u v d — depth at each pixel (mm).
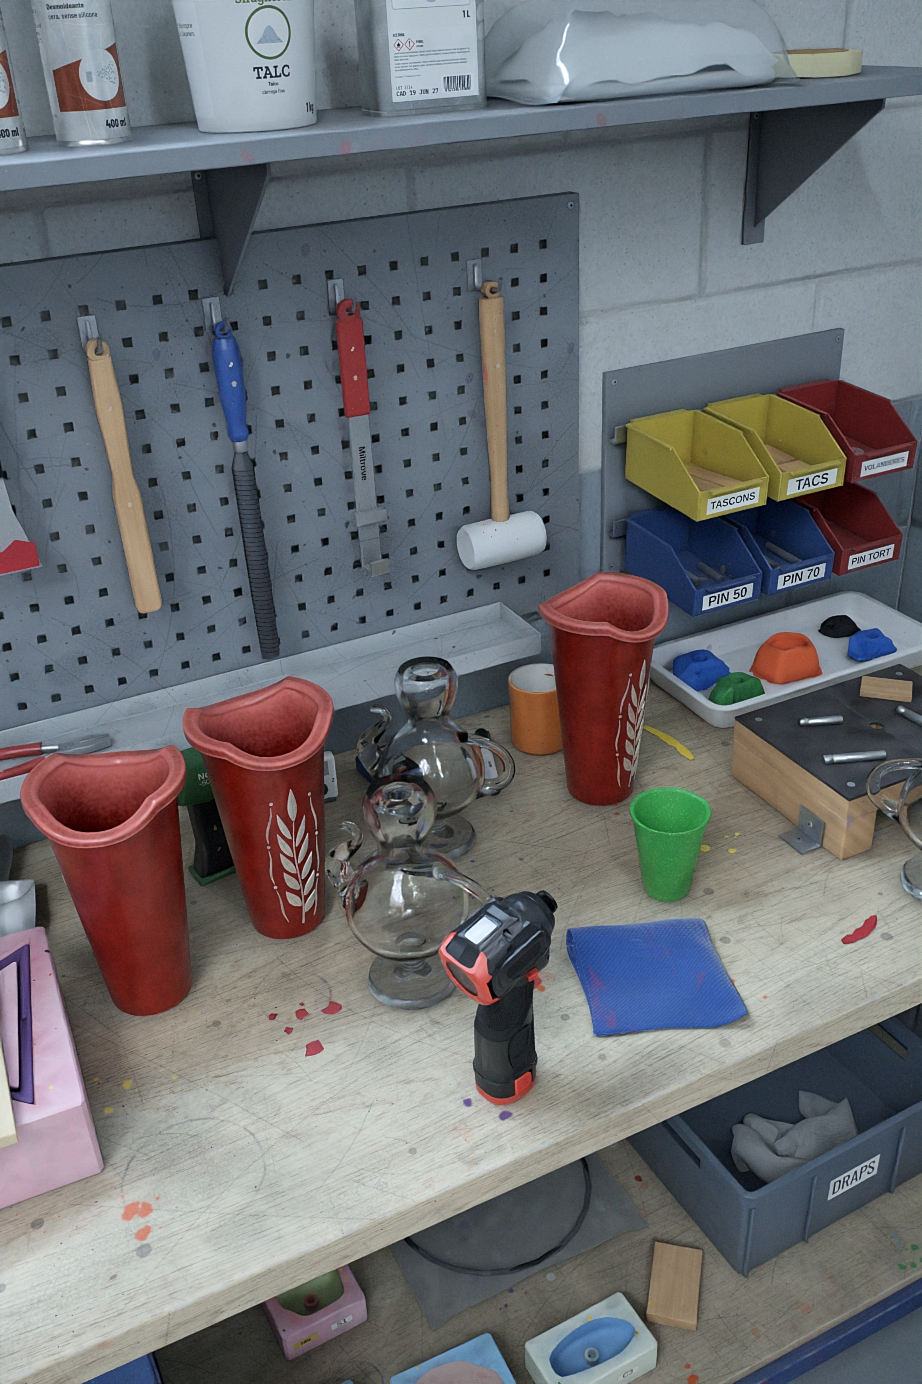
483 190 1385
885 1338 1810
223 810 1210
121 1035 1184
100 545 1346
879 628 1818
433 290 1387
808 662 1701
